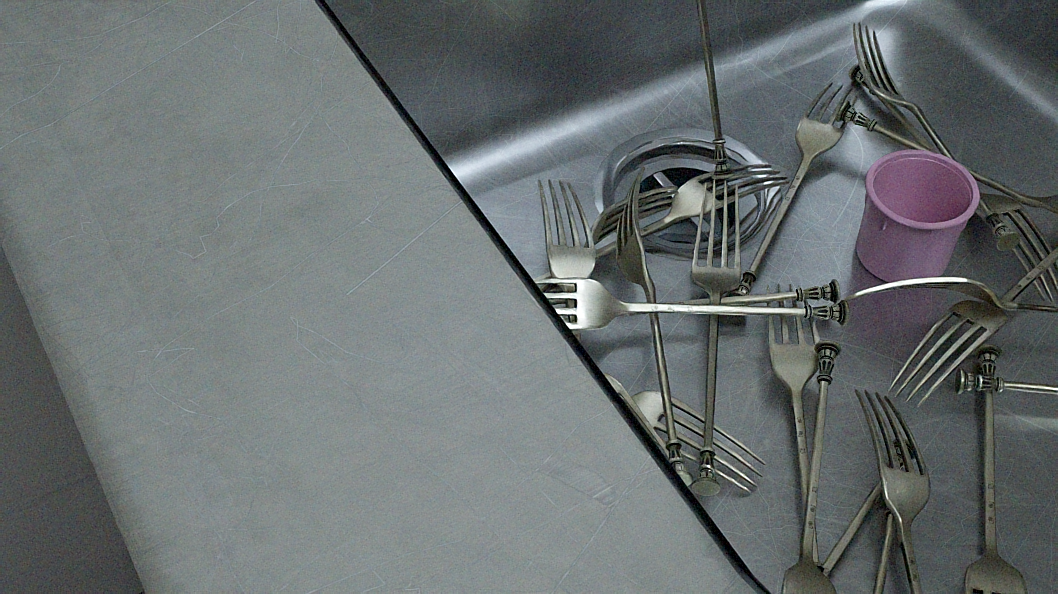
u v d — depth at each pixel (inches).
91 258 9.87
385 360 9.29
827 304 24.14
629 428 8.92
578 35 25.91
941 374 23.09
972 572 20.04
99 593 41.48
